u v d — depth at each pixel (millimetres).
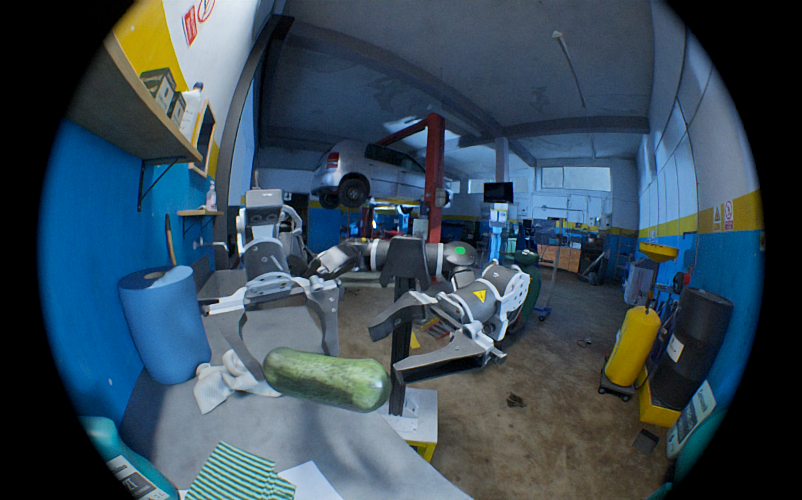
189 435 138
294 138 5944
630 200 4092
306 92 3750
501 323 283
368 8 1527
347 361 176
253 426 243
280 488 134
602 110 2491
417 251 575
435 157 3970
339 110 4866
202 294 813
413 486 185
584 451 514
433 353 180
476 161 8910
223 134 1157
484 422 1027
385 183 4204
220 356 409
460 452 807
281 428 265
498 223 5537
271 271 202
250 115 2627
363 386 152
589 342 1717
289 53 2273
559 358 1611
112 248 157
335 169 3579
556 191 6513
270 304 2633
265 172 5341
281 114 4646
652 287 797
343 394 150
